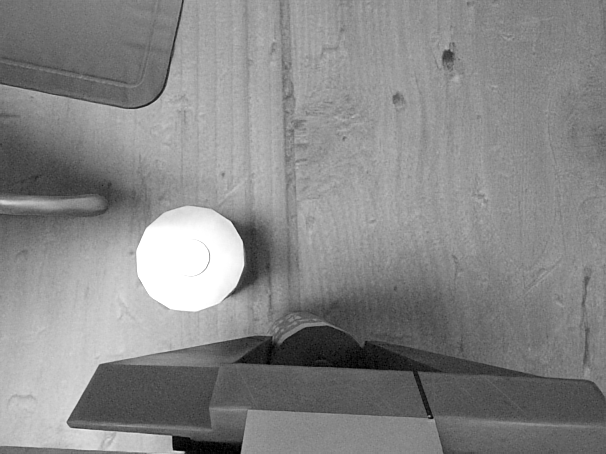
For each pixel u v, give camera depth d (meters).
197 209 0.134
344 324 0.195
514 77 0.221
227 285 0.133
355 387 0.054
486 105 0.217
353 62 0.211
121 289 0.185
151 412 0.055
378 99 0.210
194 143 0.197
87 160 0.190
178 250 0.130
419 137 0.211
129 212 0.190
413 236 0.204
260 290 0.192
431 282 0.203
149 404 0.056
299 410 0.050
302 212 0.199
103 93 0.192
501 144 0.216
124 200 0.190
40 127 0.189
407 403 0.052
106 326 0.183
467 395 0.053
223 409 0.050
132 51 0.196
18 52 0.190
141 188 0.191
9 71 0.188
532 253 0.211
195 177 0.195
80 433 0.177
